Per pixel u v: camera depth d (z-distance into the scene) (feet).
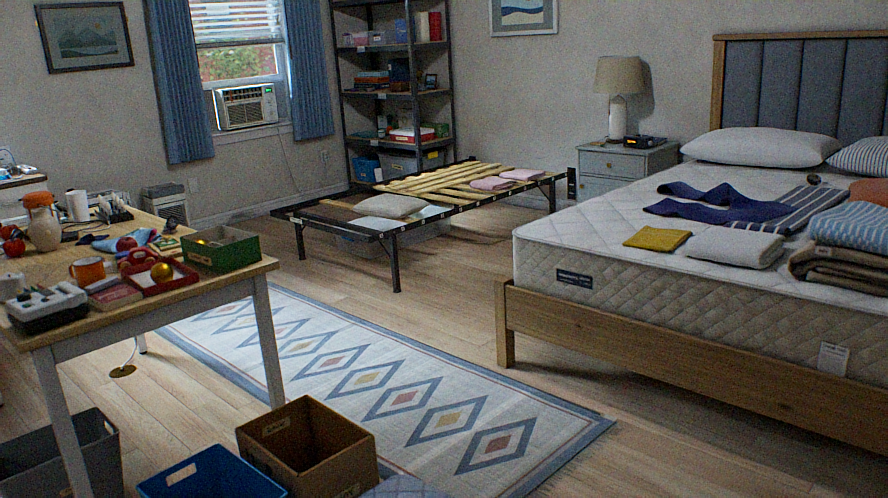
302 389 9.056
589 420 7.912
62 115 14.274
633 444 7.433
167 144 15.762
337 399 8.754
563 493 6.736
